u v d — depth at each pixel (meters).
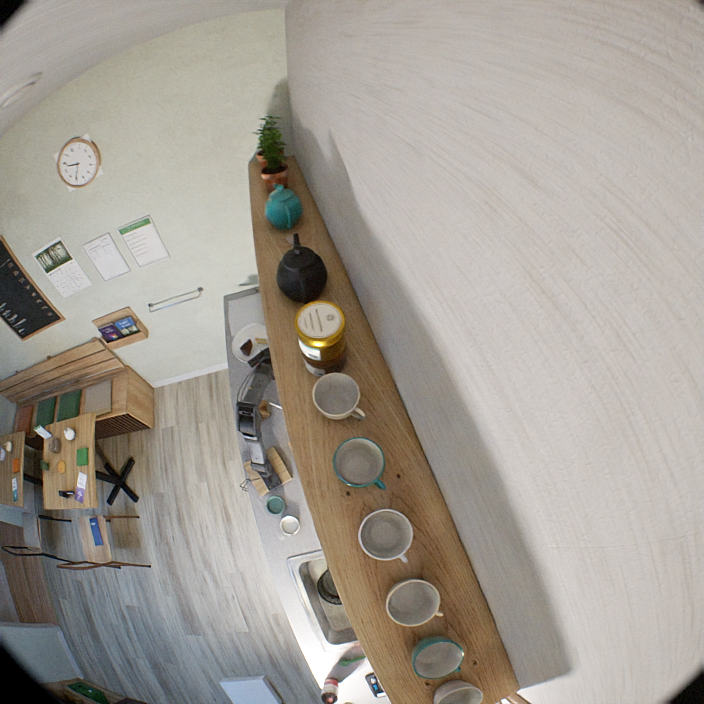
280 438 1.375
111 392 1.856
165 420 2.219
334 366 0.581
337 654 0.773
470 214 0.238
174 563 1.530
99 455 1.916
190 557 1.590
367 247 0.556
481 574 0.368
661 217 0.082
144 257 1.381
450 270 0.299
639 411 0.117
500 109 0.155
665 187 0.073
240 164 1.225
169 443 2.107
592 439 0.157
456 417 0.369
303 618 0.879
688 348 0.082
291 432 0.542
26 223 0.764
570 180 0.130
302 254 0.650
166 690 0.674
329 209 0.801
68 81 0.407
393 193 0.375
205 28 0.602
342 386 0.576
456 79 0.178
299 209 0.861
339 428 0.552
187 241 1.446
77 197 0.893
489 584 0.342
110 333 1.623
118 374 1.955
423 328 0.406
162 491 1.861
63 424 1.364
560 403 0.186
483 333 0.270
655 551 0.087
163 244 1.378
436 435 0.453
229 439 2.192
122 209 1.099
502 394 0.260
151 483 1.881
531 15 0.082
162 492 1.857
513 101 0.141
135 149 0.904
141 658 0.838
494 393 0.273
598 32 0.055
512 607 0.272
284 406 0.572
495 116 0.163
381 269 0.512
